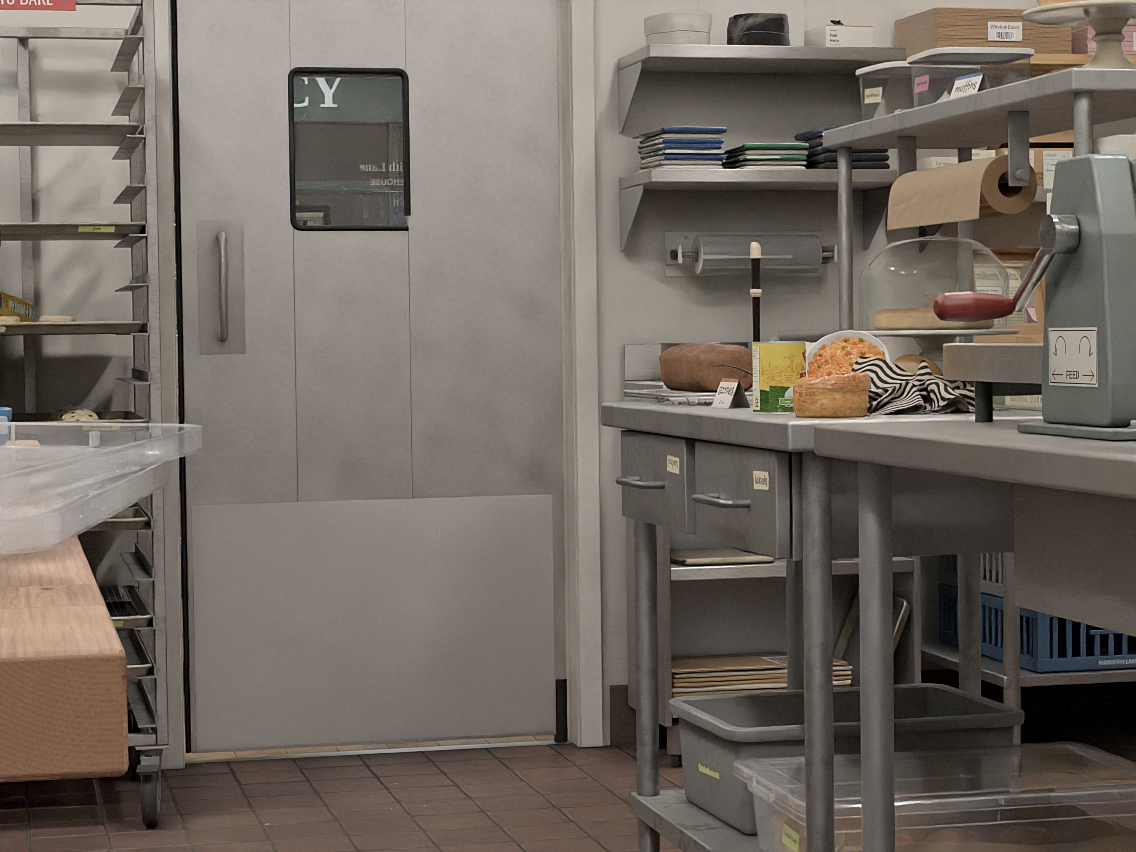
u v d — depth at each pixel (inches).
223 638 229.77
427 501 233.80
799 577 165.72
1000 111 138.28
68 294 222.98
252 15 228.49
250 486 229.93
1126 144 234.45
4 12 220.83
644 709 160.05
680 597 235.99
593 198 233.40
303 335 230.61
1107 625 95.06
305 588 231.39
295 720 231.60
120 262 223.95
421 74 232.33
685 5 235.41
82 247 223.12
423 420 233.50
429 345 233.39
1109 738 236.36
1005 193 141.96
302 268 230.38
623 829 196.09
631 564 232.97
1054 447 92.77
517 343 235.35
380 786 216.31
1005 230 243.77
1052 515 99.82
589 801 208.17
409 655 233.90
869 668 117.62
